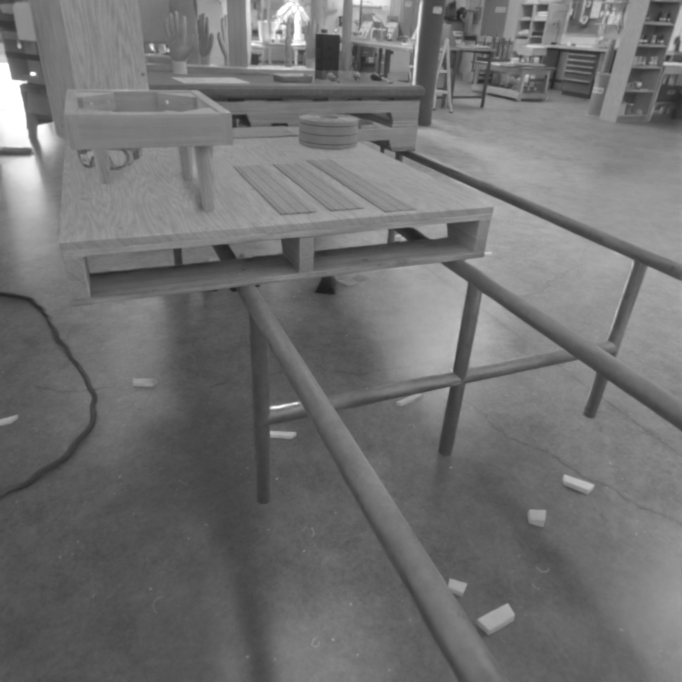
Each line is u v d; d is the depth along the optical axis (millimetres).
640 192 4633
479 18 14572
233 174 1590
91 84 1732
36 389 1890
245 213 1280
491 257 3171
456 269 1457
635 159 5856
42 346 2130
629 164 5617
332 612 1224
